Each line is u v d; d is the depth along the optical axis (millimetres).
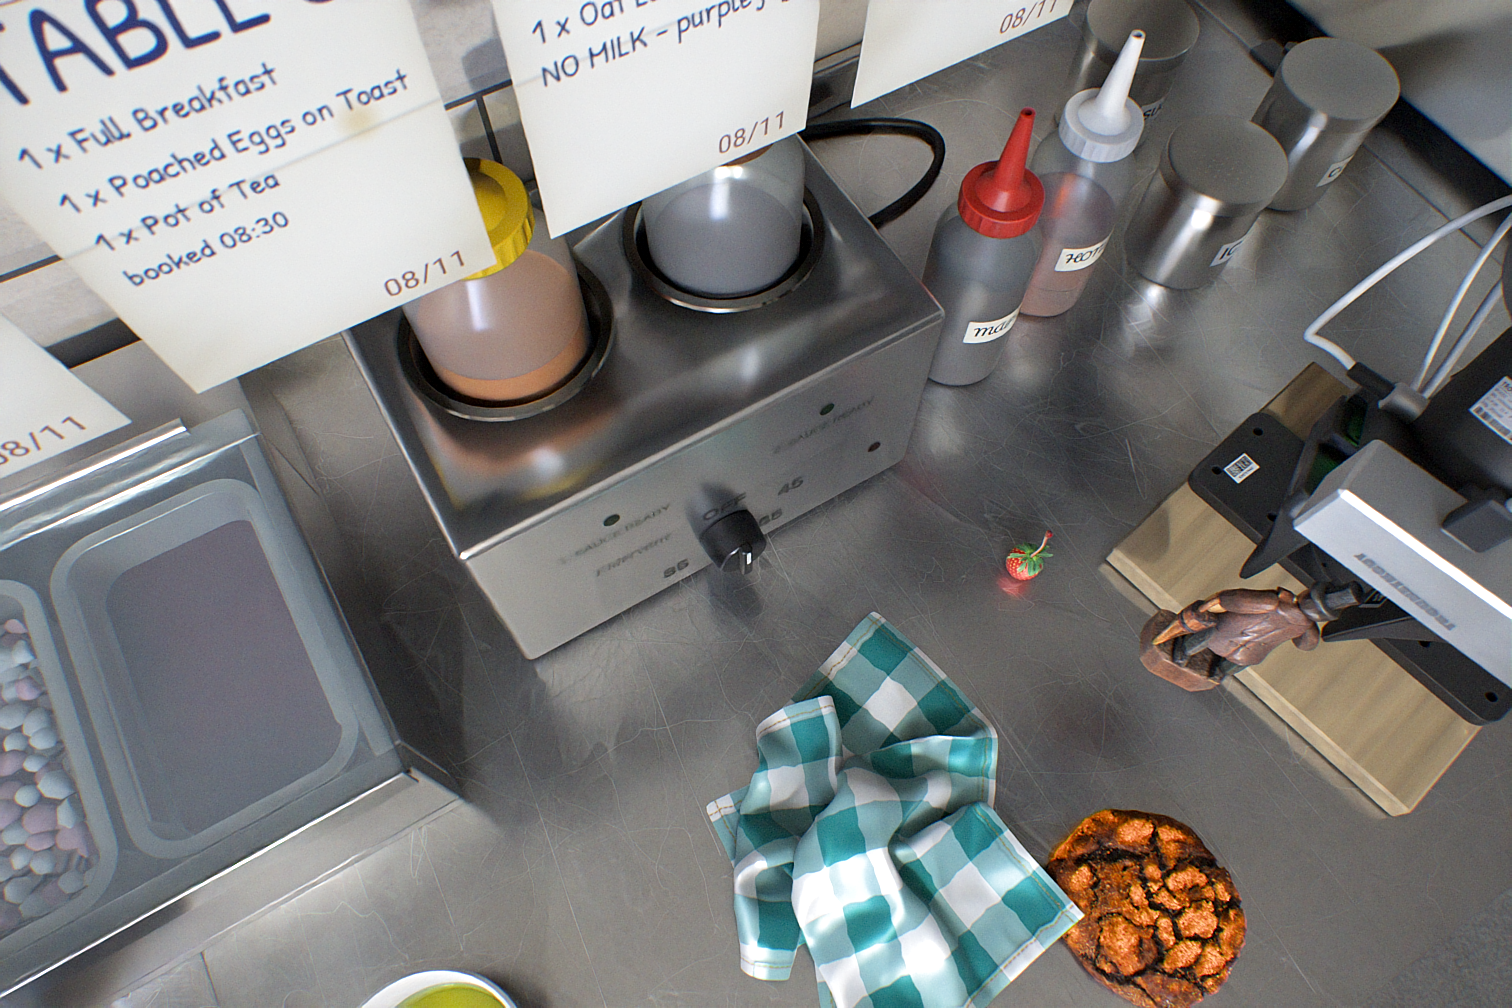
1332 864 520
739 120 253
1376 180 725
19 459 220
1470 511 261
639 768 535
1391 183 724
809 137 734
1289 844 524
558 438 441
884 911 483
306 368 640
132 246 190
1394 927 507
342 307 233
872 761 528
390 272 232
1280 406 621
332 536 555
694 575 583
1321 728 534
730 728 545
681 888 509
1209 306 674
